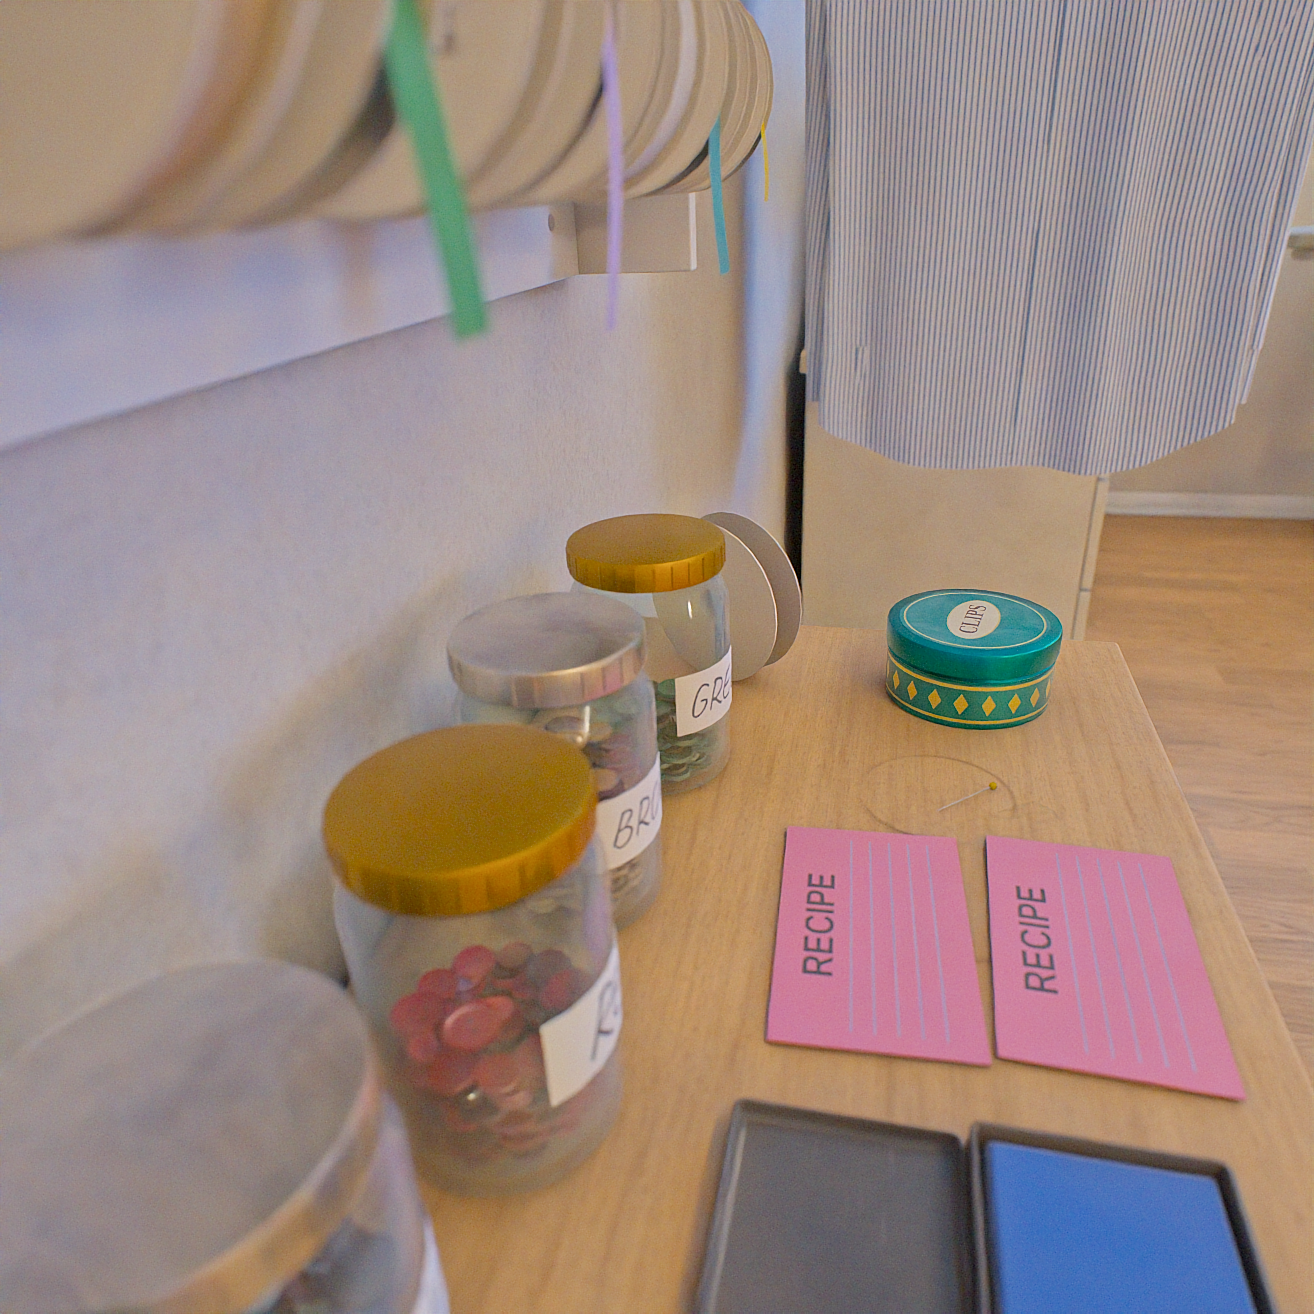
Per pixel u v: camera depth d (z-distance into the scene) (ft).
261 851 1.065
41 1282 0.492
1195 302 3.223
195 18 0.334
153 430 0.871
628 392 2.401
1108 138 3.050
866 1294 0.851
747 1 3.683
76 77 0.352
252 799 1.044
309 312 1.023
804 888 1.346
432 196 0.471
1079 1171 0.908
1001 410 3.479
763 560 1.842
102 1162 0.553
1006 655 1.650
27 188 0.376
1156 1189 0.889
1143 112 2.982
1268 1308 0.792
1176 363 3.308
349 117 0.451
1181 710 6.852
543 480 1.854
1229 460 10.338
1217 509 10.547
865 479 5.831
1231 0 2.860
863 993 1.168
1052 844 1.408
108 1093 0.596
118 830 0.860
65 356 0.728
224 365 0.900
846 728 1.747
